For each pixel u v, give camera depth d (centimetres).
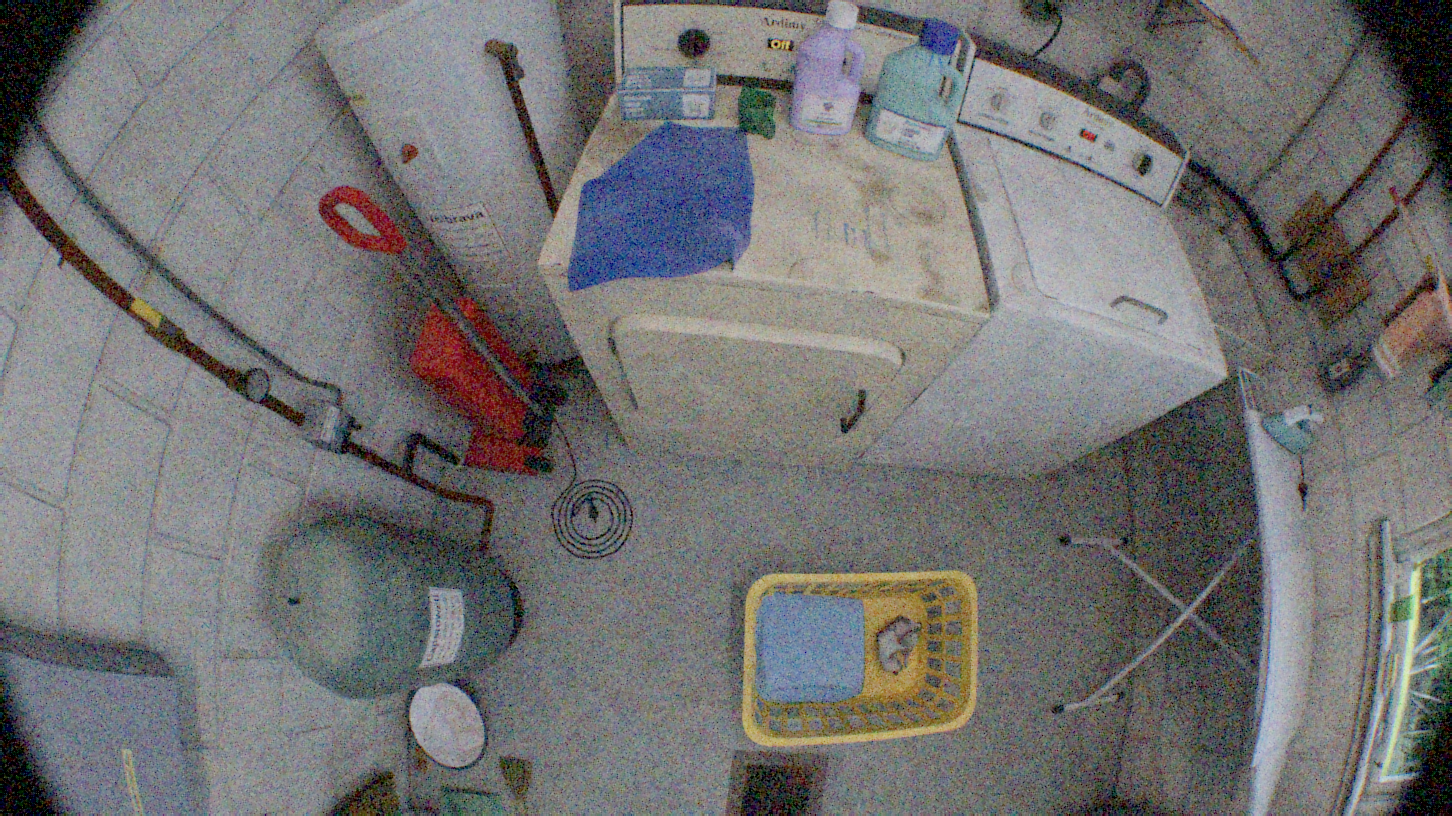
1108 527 145.9
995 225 70.4
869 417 106.4
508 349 111.9
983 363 82.1
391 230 58.4
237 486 60.6
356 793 82.9
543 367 156.4
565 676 128.2
